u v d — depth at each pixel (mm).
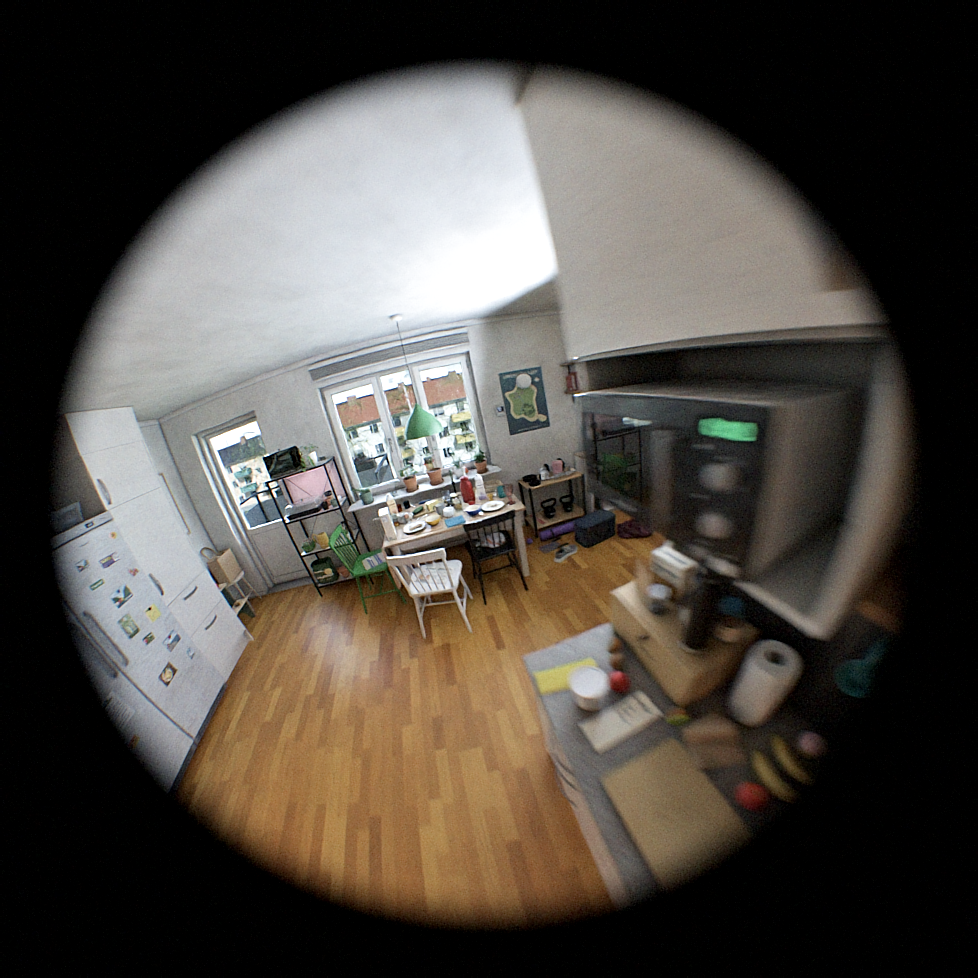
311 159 443
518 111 416
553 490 3661
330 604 2861
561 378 3221
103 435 1268
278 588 3285
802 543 377
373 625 2477
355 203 670
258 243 681
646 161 253
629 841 388
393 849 884
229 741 1395
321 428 2808
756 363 496
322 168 484
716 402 320
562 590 2477
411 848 889
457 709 1615
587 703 693
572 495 3457
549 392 3244
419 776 1234
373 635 2356
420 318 2329
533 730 1406
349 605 2804
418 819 1019
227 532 2862
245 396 2494
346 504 3125
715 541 365
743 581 335
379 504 2996
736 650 586
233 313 1071
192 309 861
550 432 3404
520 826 946
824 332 181
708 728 525
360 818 1021
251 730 1496
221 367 1747
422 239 1017
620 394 532
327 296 1321
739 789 400
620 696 726
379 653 2152
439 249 1145
